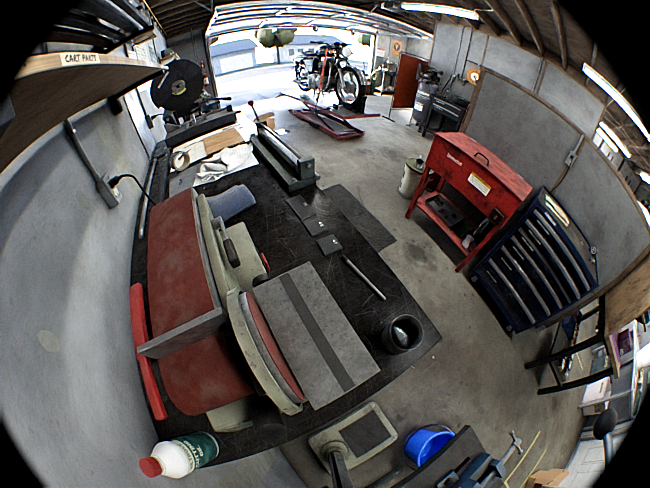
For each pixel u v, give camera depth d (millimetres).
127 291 430
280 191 644
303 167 589
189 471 156
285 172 656
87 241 293
